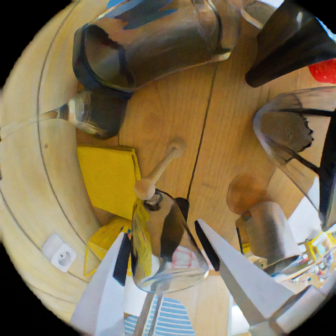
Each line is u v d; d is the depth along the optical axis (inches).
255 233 5.42
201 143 6.22
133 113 5.99
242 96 4.92
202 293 11.34
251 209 6.85
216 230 8.80
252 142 5.77
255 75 3.17
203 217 8.32
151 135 6.38
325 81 2.30
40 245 2.83
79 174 8.38
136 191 2.46
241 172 6.54
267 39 2.20
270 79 2.77
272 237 4.47
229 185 6.98
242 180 6.69
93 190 8.43
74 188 7.84
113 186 7.77
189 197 7.71
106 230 7.63
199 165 6.72
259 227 5.47
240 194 7.09
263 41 2.56
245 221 6.67
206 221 8.46
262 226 5.37
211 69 4.59
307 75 3.23
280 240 4.07
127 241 2.22
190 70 4.75
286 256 3.19
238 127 5.59
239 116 5.36
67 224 6.65
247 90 4.74
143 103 5.71
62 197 6.36
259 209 6.39
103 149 6.50
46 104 3.42
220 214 8.01
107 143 6.95
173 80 5.06
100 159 6.98
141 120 6.10
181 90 5.24
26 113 1.99
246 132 5.62
